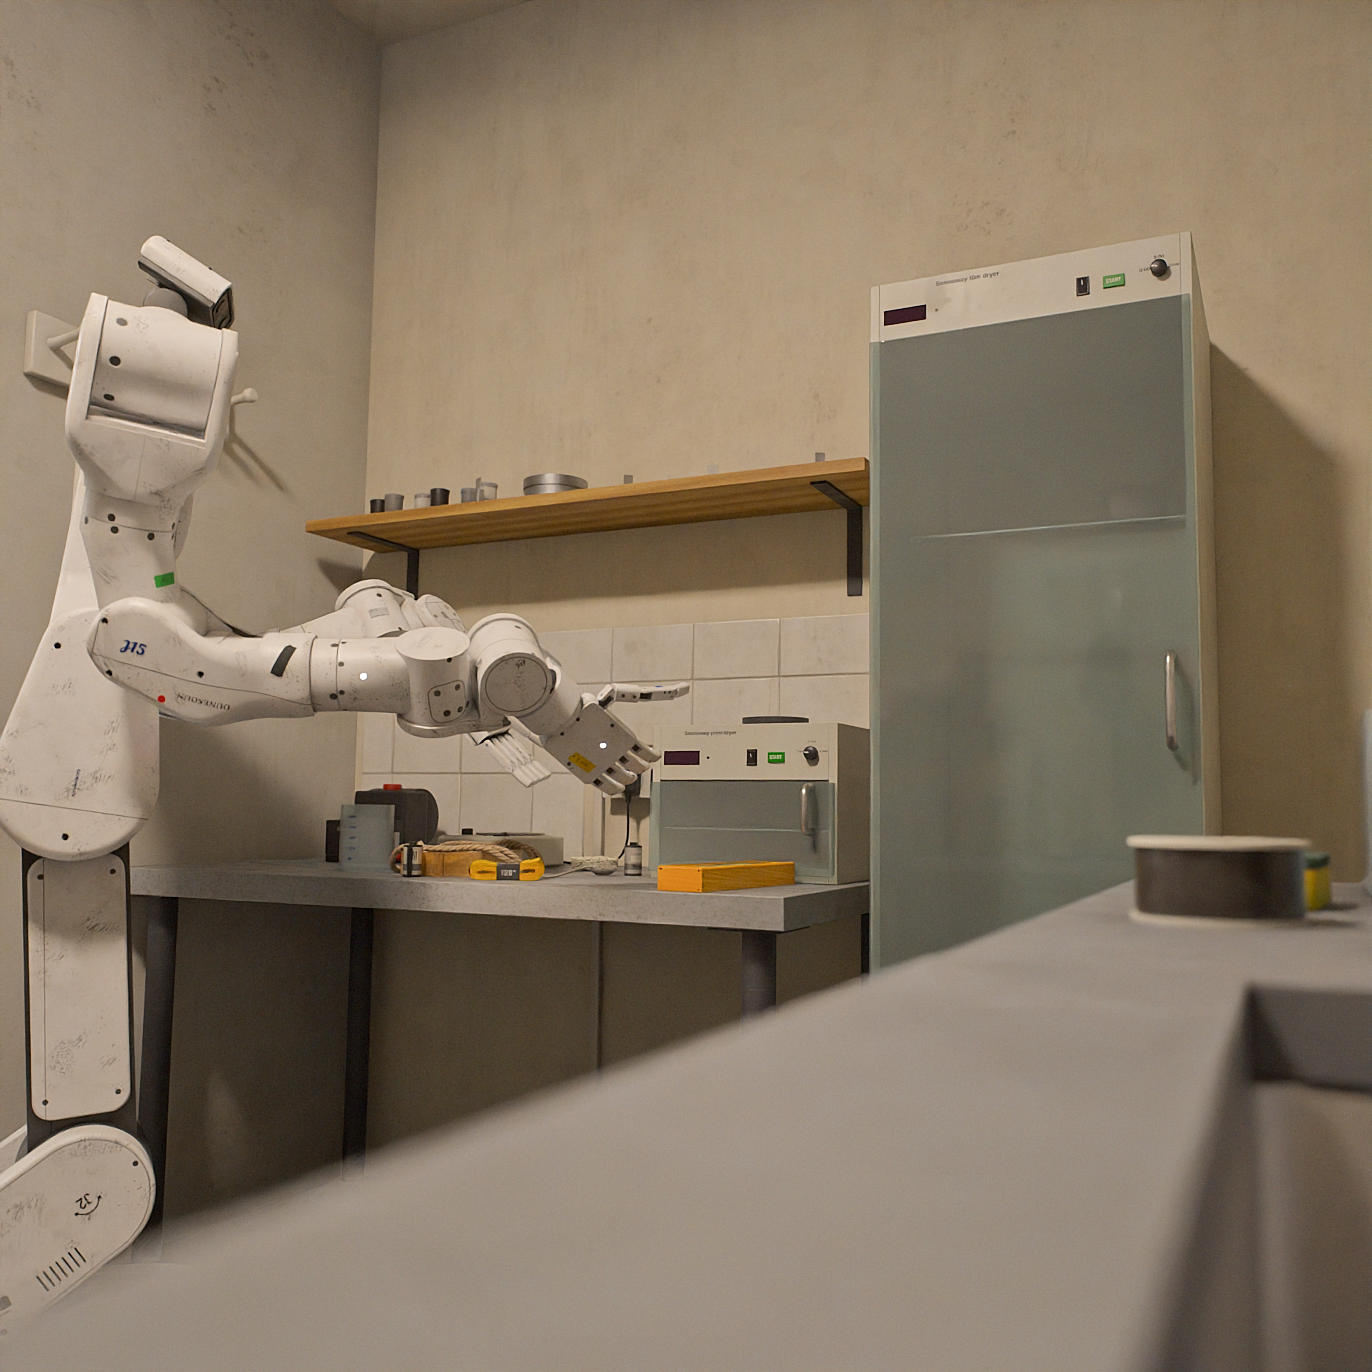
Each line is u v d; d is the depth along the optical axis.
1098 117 1.844
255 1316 0.132
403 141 2.425
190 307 1.428
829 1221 0.165
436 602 1.734
